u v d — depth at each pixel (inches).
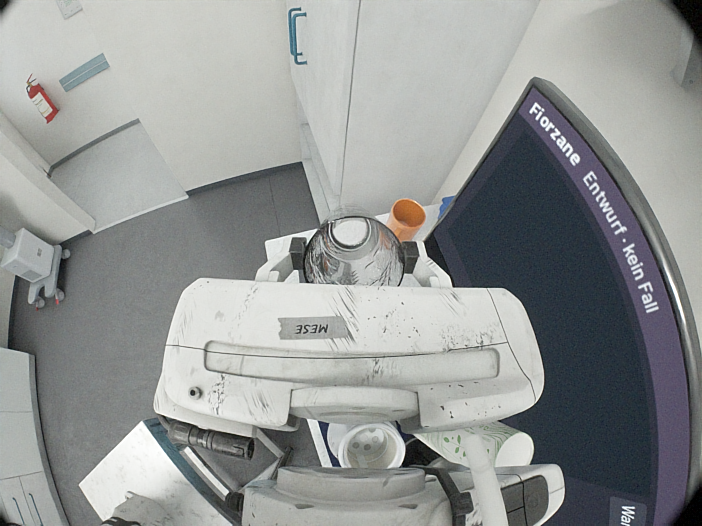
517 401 3.17
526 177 7.03
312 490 2.44
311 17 17.13
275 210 60.29
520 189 7.46
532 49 12.26
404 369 4.11
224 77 36.06
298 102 45.14
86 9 12.43
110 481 12.54
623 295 4.20
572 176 5.23
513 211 8.10
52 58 30.79
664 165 6.33
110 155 67.75
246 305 4.81
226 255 55.05
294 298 4.95
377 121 19.88
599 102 9.31
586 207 5.04
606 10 4.84
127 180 62.88
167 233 56.33
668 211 6.82
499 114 19.09
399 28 11.99
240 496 2.91
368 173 26.47
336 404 3.21
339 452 12.48
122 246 54.09
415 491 2.55
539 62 12.36
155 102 34.20
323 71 19.06
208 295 4.93
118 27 18.40
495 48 13.64
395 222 21.51
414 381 3.96
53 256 44.97
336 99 18.00
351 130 20.20
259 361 4.17
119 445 14.48
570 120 4.62
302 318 4.65
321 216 54.87
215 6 23.30
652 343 3.19
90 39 35.48
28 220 36.51
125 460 13.98
